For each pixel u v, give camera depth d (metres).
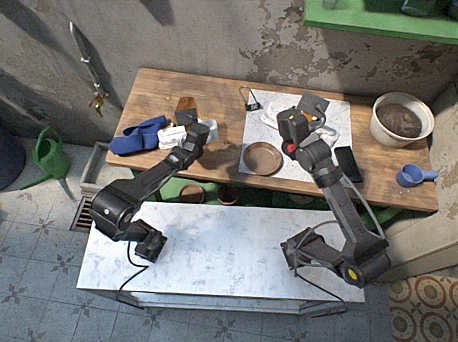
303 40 1.207
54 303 1.743
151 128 1.257
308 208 1.766
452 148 1.220
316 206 1.765
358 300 1.009
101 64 1.481
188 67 1.417
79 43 1.357
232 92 1.394
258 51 1.283
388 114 1.276
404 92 1.364
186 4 1.145
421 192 1.190
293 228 1.116
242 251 1.071
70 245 1.897
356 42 1.181
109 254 1.051
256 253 1.069
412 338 1.720
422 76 1.276
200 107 1.348
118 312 1.733
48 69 1.567
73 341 1.659
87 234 1.933
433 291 1.840
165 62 1.411
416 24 0.929
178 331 1.698
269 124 0.792
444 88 1.314
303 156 0.676
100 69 1.512
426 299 1.818
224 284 1.018
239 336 1.697
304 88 1.428
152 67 1.450
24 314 1.712
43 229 1.938
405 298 1.817
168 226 1.104
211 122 1.062
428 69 1.242
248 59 1.327
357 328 1.734
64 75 1.590
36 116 1.975
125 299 1.412
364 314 1.769
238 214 1.134
